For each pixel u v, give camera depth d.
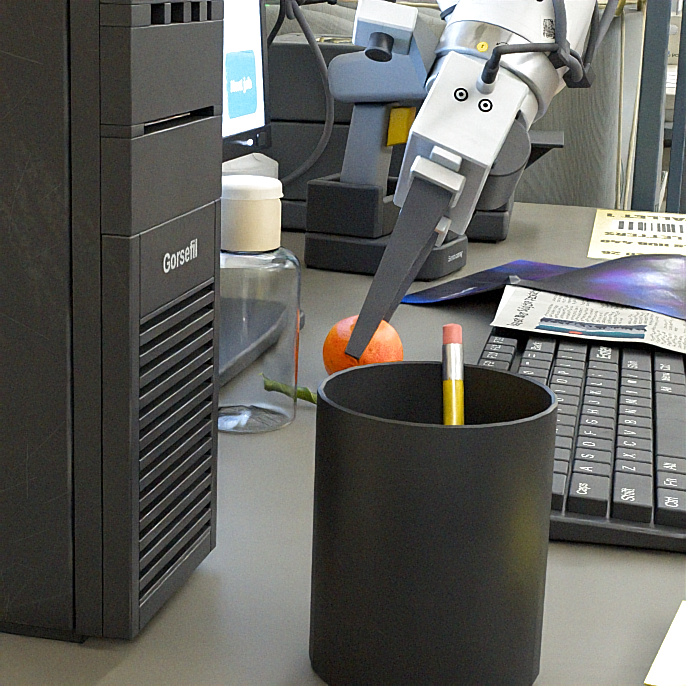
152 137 0.517
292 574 0.620
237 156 1.087
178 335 0.561
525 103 0.903
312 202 1.232
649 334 0.945
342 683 0.517
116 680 0.525
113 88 0.496
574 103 1.711
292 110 1.370
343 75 1.198
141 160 0.509
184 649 0.550
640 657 0.556
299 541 0.656
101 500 0.531
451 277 1.223
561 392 0.822
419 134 0.855
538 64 0.900
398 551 0.495
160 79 0.519
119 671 0.531
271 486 0.723
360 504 0.498
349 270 1.219
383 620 0.502
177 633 0.563
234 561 0.632
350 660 0.512
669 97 2.918
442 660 0.502
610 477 0.716
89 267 0.512
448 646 0.501
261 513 0.687
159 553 0.570
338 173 1.279
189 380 0.580
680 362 0.907
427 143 0.858
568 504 0.666
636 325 0.973
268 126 1.150
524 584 0.509
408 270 0.858
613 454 0.750
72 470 0.533
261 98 1.138
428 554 0.493
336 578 0.512
